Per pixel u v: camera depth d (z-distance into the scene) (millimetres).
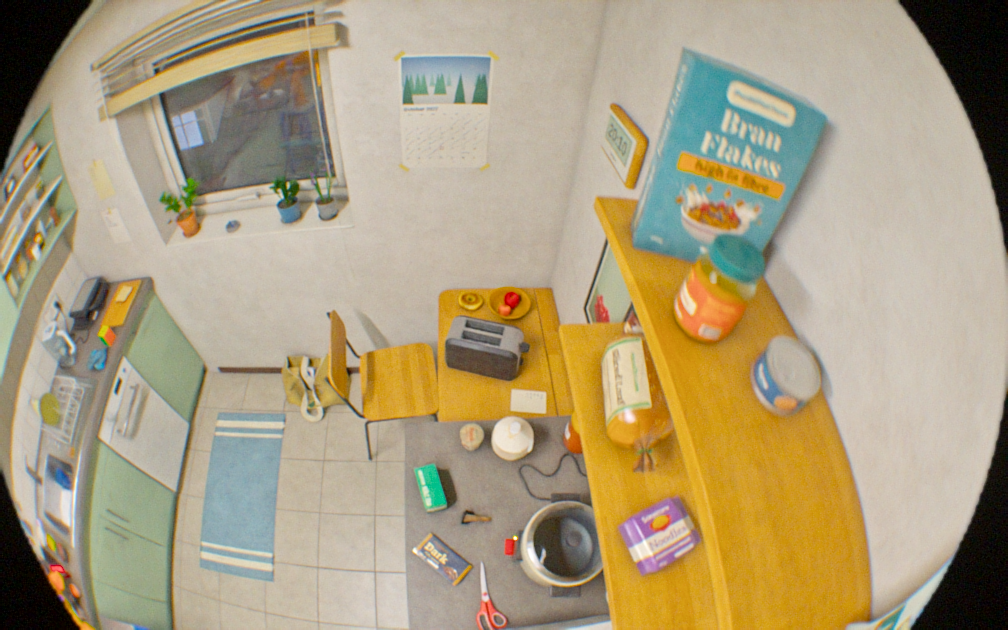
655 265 510
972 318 150
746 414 375
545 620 893
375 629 1487
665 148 414
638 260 513
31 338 920
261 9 946
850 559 254
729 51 499
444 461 1180
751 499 315
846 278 358
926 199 207
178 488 1754
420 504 1090
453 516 1075
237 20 956
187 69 851
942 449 180
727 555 282
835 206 362
